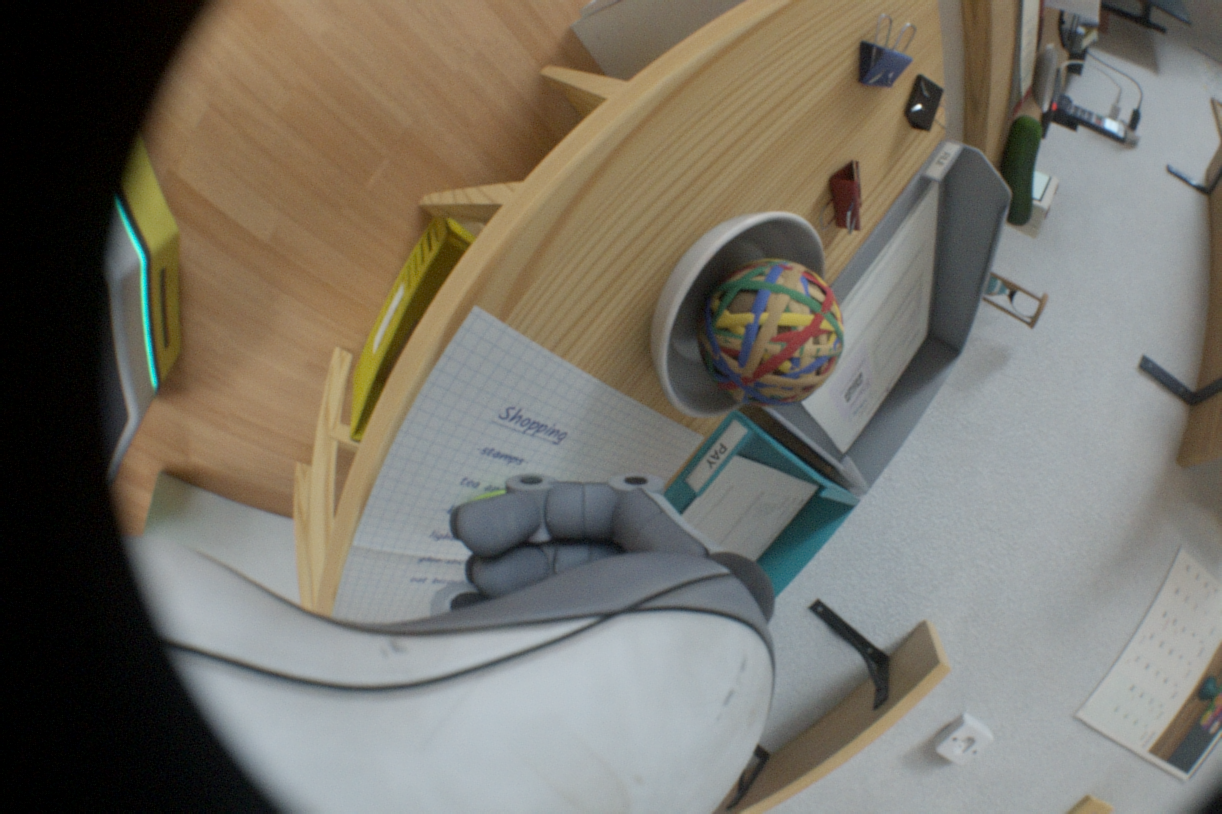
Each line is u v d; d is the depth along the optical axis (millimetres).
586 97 317
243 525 282
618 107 91
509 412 110
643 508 81
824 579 490
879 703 282
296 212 309
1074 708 245
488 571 70
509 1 391
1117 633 268
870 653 414
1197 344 343
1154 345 390
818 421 333
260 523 335
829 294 126
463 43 388
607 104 97
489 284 87
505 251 86
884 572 462
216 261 194
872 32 129
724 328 121
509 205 93
